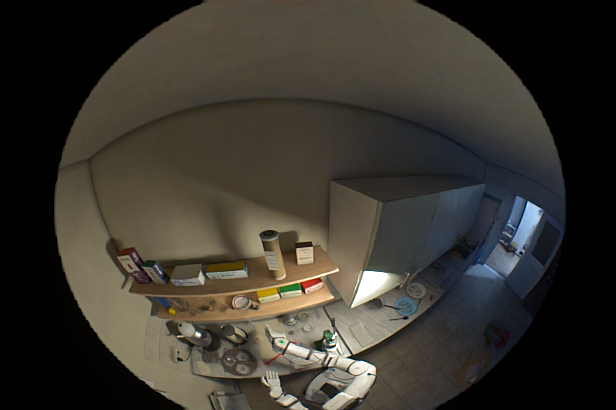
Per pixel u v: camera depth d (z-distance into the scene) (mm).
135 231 430
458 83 135
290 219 710
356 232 564
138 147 318
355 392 196
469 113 266
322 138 596
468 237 1795
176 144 400
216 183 528
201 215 554
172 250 552
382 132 673
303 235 774
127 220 392
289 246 775
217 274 552
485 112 185
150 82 95
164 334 417
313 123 555
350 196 561
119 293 257
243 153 520
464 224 1009
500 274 1392
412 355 883
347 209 599
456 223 837
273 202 647
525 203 1357
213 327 857
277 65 217
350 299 684
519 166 528
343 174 703
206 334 610
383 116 634
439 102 299
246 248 694
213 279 559
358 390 205
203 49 87
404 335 1247
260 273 627
